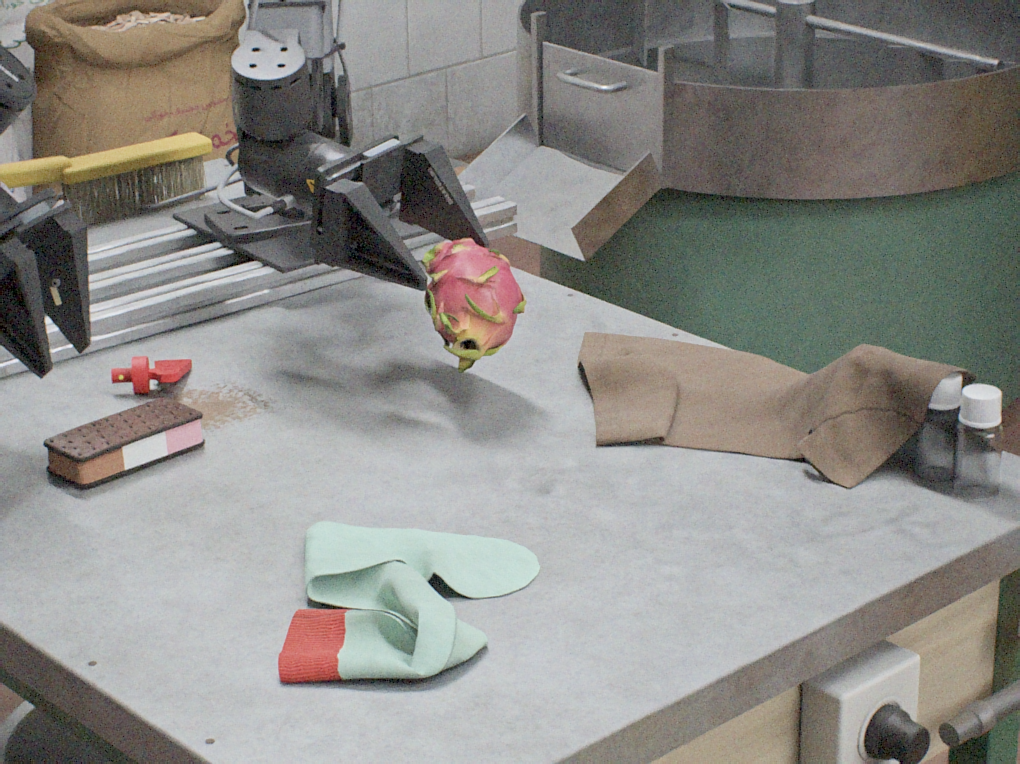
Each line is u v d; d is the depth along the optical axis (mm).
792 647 1565
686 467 1804
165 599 1627
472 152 5112
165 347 2040
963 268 3427
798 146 3261
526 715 1481
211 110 3745
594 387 1916
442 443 1851
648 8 3981
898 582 1632
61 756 2457
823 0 4018
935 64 3454
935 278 3408
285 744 1456
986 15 3864
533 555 1673
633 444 1843
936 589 1660
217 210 2221
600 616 1595
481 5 5009
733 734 1600
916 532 1699
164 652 1561
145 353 2028
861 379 1779
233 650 1562
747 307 3399
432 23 4932
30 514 1751
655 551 1679
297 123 1923
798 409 1845
